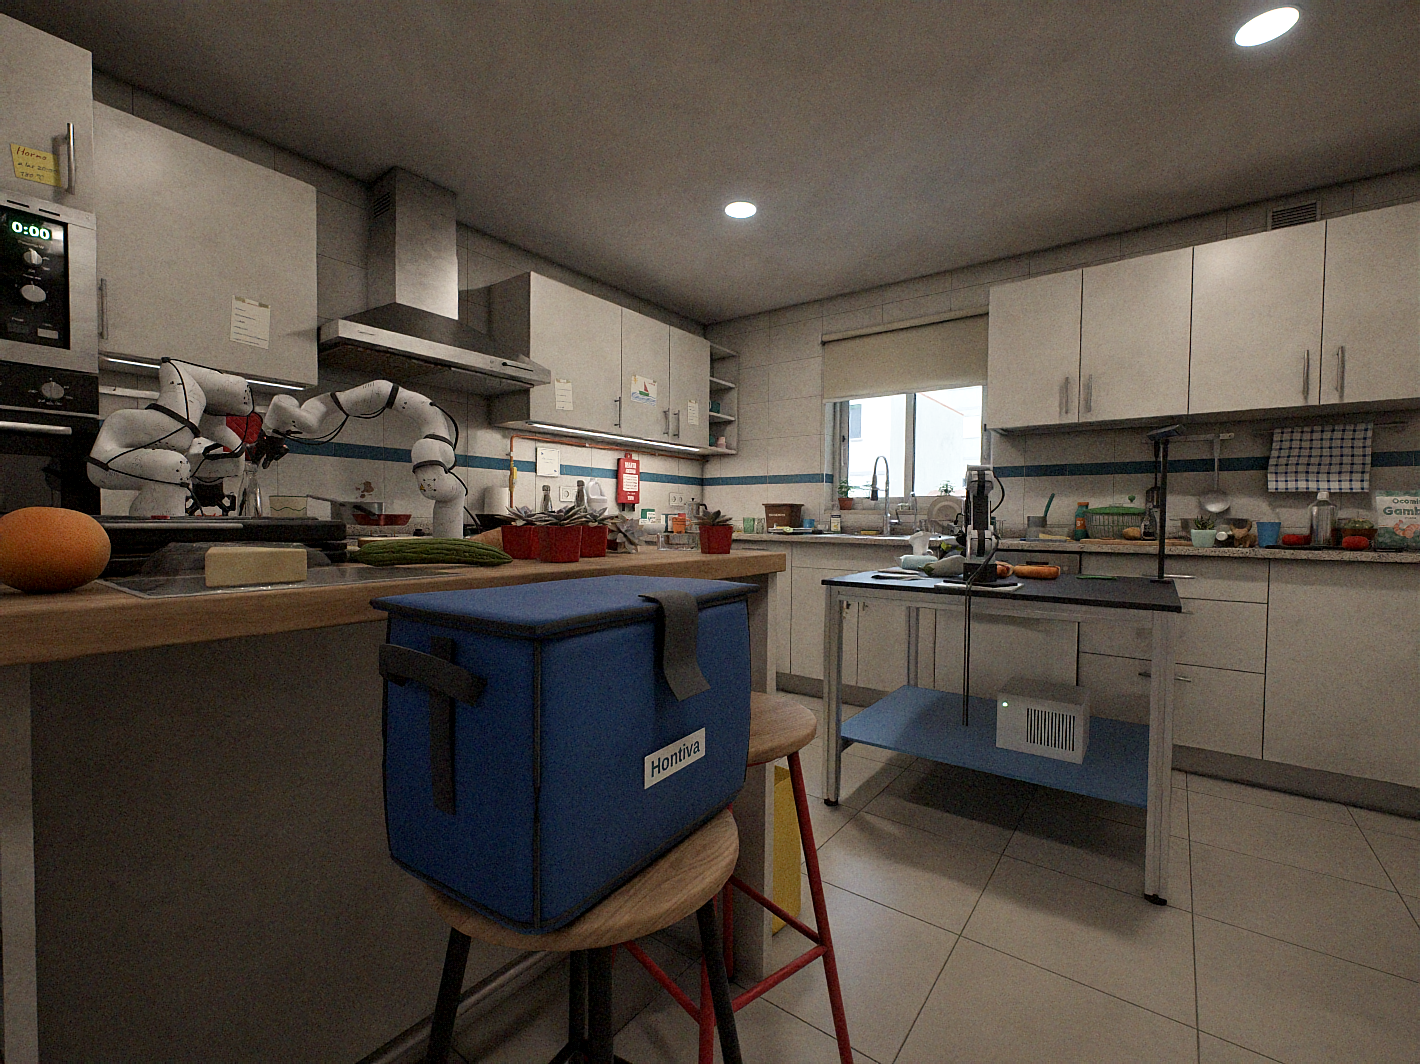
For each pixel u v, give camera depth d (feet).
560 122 7.251
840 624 7.006
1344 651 7.057
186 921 2.786
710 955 2.339
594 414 10.688
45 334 4.922
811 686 11.369
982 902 5.274
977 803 7.122
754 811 4.325
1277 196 8.710
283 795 3.079
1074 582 6.972
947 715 7.864
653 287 12.415
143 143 5.982
